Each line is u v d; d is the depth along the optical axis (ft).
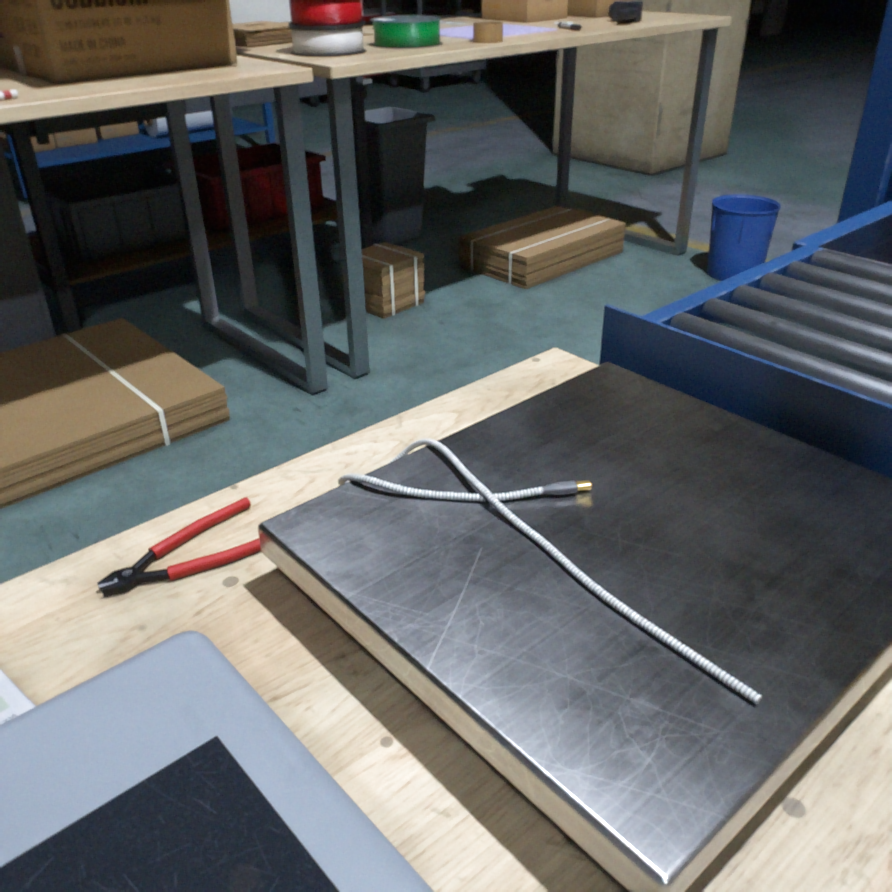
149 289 10.217
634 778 1.511
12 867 1.019
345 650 2.069
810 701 1.655
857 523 2.146
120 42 6.055
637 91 14.171
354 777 1.757
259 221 10.272
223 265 10.923
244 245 9.073
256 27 7.725
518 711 1.645
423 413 3.085
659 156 14.499
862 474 2.337
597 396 2.753
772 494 2.261
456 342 8.754
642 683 1.701
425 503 2.251
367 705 1.920
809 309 3.718
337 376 8.122
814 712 1.632
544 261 10.081
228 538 2.462
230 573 2.326
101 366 7.618
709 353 3.173
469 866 1.585
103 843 1.043
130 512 6.249
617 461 2.414
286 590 2.262
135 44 6.126
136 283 10.402
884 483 2.298
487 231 10.711
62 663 2.046
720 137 15.503
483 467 2.398
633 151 14.658
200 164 10.600
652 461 2.411
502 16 9.480
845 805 1.683
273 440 7.109
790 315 3.763
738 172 14.662
